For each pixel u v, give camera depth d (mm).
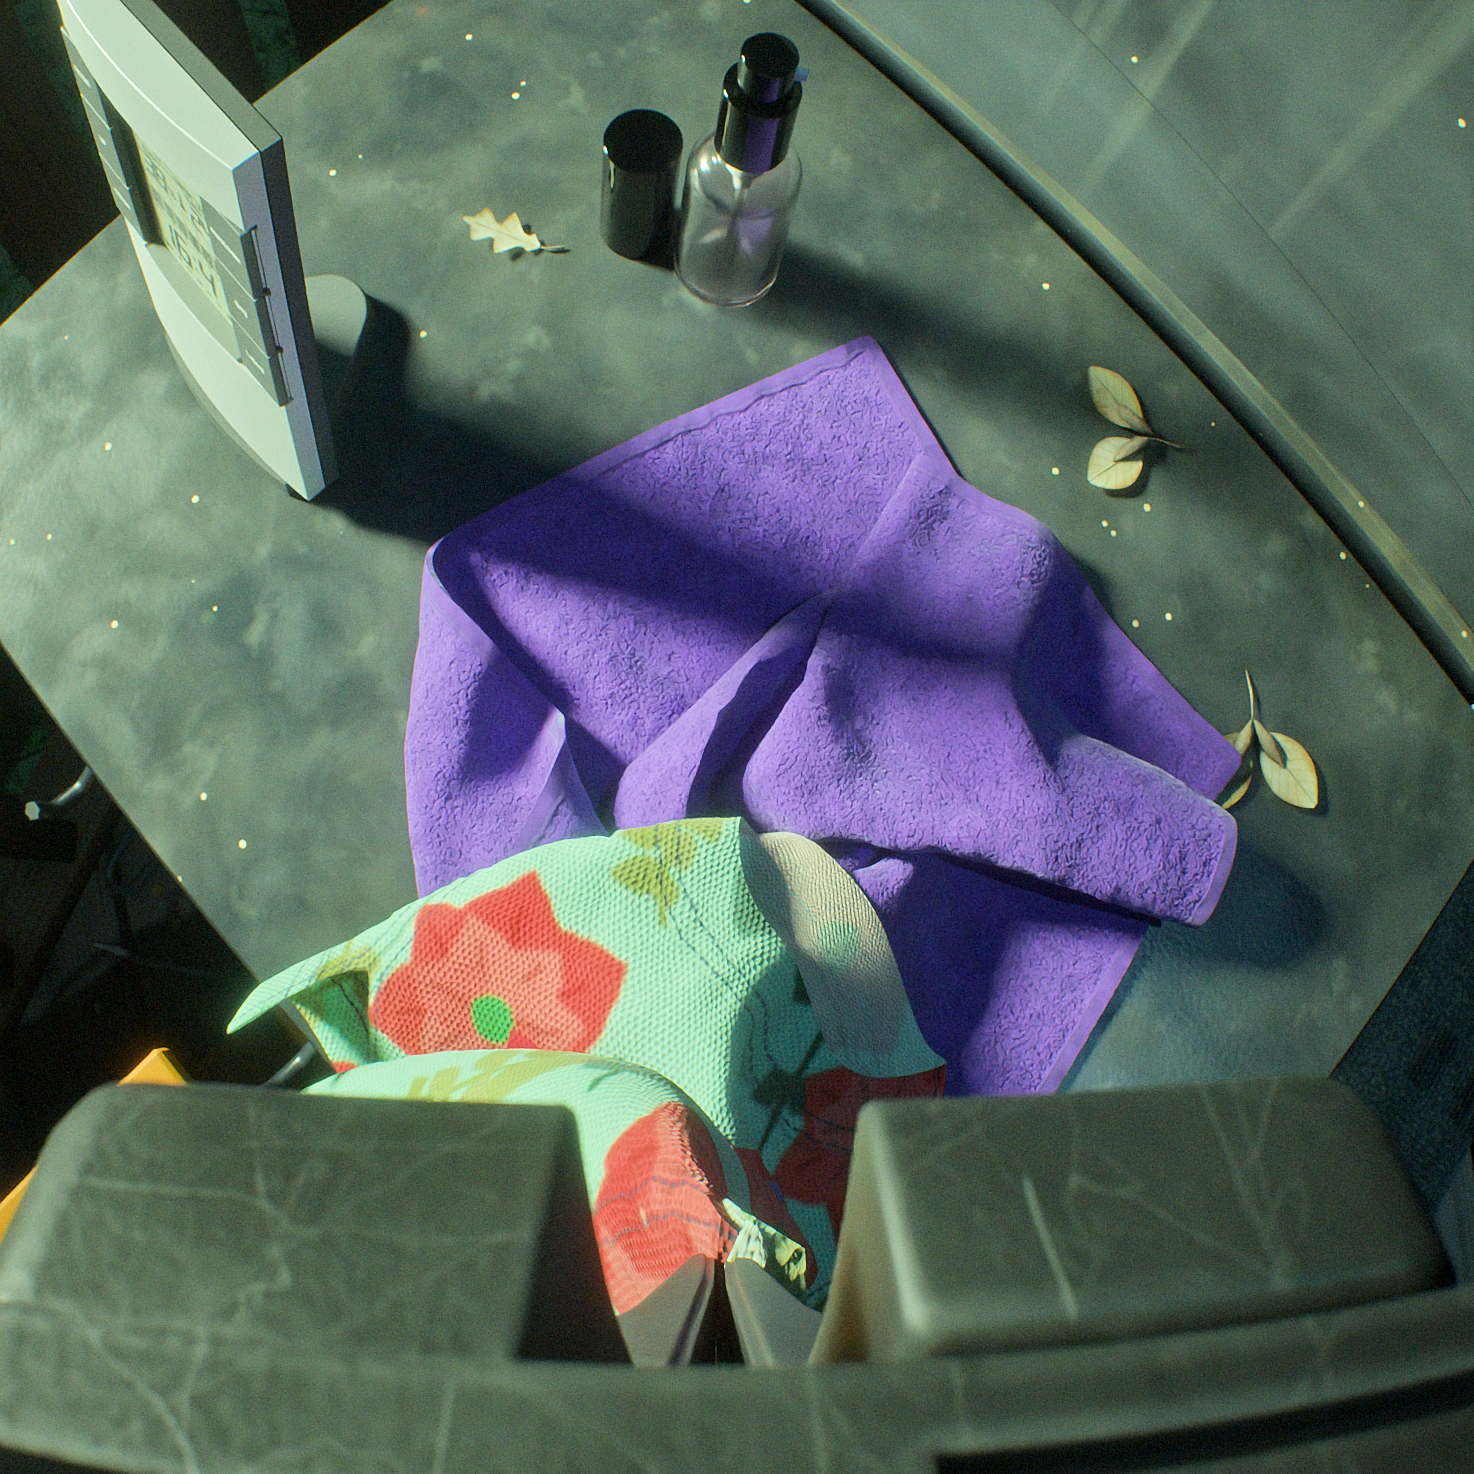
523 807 349
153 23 217
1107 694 377
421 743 343
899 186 400
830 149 399
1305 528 397
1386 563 401
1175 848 347
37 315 362
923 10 372
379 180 381
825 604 364
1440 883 384
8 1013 1102
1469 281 280
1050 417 392
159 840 343
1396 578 402
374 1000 321
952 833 336
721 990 307
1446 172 261
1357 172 285
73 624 349
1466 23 223
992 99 383
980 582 364
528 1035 313
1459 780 391
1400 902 381
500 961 315
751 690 351
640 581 367
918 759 347
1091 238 408
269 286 254
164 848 343
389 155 383
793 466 378
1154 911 350
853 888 334
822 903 331
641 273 385
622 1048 304
